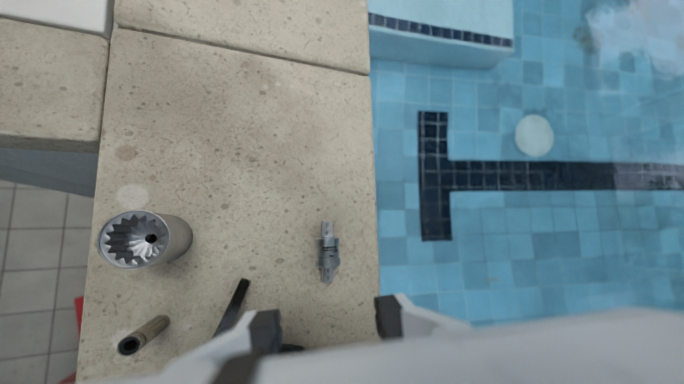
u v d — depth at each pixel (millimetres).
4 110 191
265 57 266
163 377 50
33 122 196
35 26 204
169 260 203
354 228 273
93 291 195
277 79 266
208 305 219
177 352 207
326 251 232
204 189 229
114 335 195
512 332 55
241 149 245
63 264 817
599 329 53
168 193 220
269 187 249
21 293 776
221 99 245
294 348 219
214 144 237
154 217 175
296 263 248
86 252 840
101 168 207
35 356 768
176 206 220
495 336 54
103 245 163
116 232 173
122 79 219
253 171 246
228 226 232
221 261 226
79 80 209
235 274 229
